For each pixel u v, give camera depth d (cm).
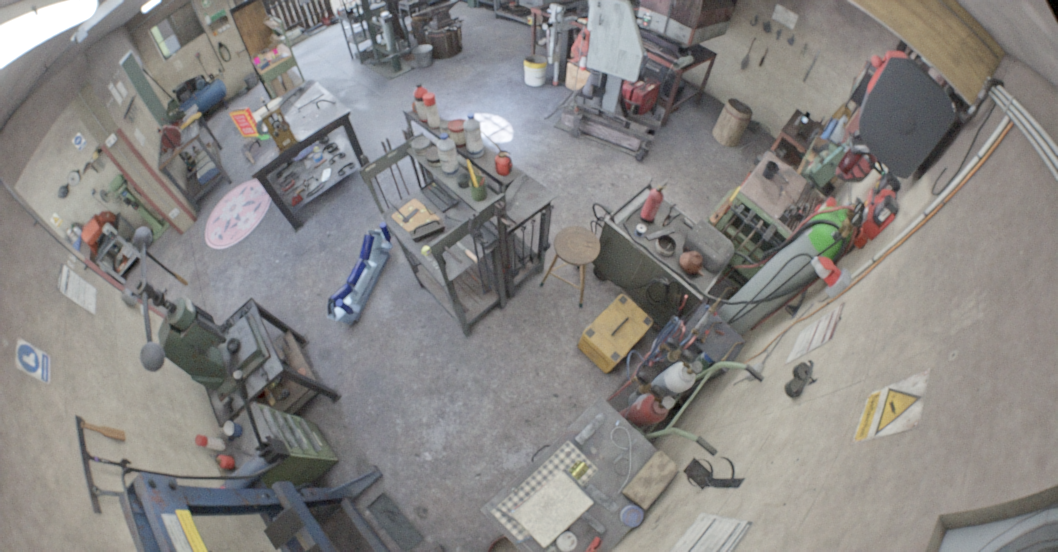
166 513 51.7
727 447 113.0
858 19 184.2
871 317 74.8
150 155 231.8
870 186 133.1
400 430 216.9
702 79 406.5
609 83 297.5
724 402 155.7
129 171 202.8
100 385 76.5
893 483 31.8
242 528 114.5
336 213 304.9
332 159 310.5
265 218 305.7
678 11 253.2
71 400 54.1
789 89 316.0
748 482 80.7
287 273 274.1
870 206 103.4
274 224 301.3
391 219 192.1
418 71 429.8
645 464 131.7
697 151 349.3
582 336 226.2
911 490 26.5
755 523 62.1
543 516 121.1
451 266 177.2
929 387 36.0
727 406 147.6
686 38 269.1
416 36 461.7
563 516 121.1
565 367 238.8
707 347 171.8
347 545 176.9
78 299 79.3
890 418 43.3
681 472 132.5
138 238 105.2
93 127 139.1
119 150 179.7
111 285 113.4
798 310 146.4
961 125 47.5
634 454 134.5
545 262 278.3
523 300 262.7
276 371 163.6
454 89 400.9
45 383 41.8
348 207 308.0
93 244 216.1
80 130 149.3
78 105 110.4
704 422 159.4
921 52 47.8
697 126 373.1
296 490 129.5
